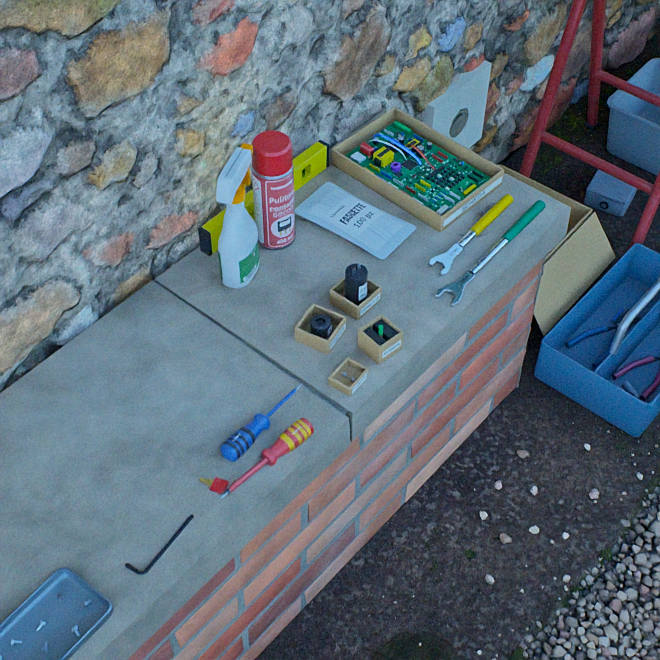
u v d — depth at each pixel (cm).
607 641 190.2
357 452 176.2
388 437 182.8
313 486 167.9
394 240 181.7
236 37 166.2
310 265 179.8
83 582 140.0
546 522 206.1
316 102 193.4
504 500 209.0
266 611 180.4
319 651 188.9
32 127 143.2
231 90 172.6
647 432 219.4
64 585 141.3
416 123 199.8
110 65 148.5
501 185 192.9
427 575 198.3
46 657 134.8
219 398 161.7
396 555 200.9
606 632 191.4
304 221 186.7
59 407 160.5
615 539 203.8
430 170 193.5
